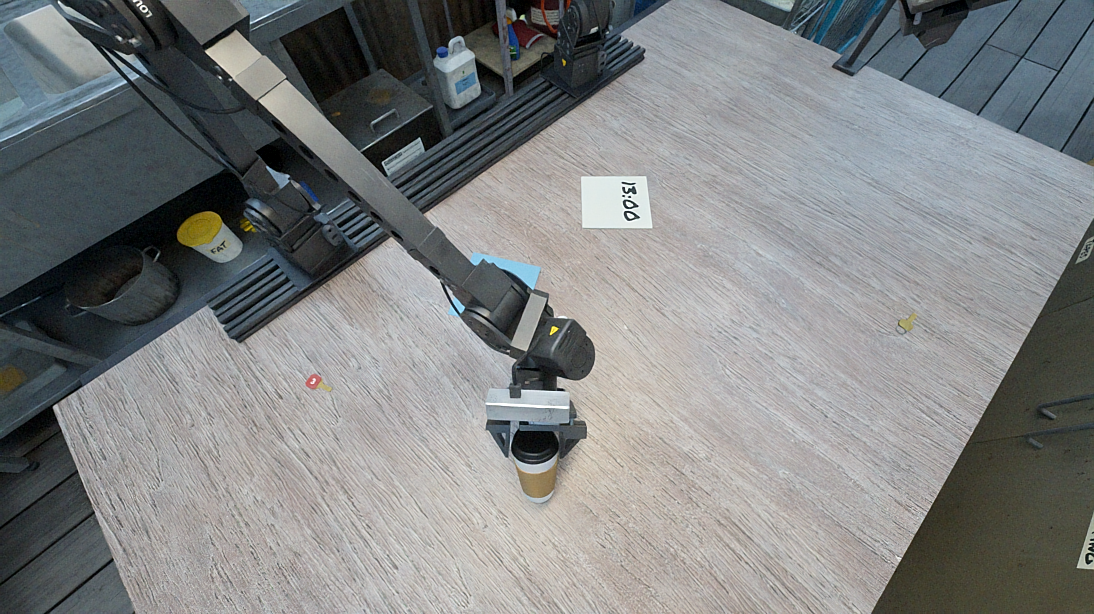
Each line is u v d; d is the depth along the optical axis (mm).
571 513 618
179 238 1371
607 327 754
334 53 1803
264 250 1504
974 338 724
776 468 638
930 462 635
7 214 938
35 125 877
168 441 684
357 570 593
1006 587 670
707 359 721
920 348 718
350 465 658
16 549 1279
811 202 870
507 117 973
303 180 1655
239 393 717
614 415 682
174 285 1412
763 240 830
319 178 1658
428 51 1442
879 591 564
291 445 675
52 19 1110
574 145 967
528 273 806
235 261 1485
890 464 636
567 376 463
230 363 743
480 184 920
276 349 753
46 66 1126
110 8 279
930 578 797
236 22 318
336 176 376
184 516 631
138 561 606
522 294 483
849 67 1047
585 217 864
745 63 1085
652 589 572
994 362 703
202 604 580
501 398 426
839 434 658
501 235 855
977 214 844
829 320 747
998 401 996
